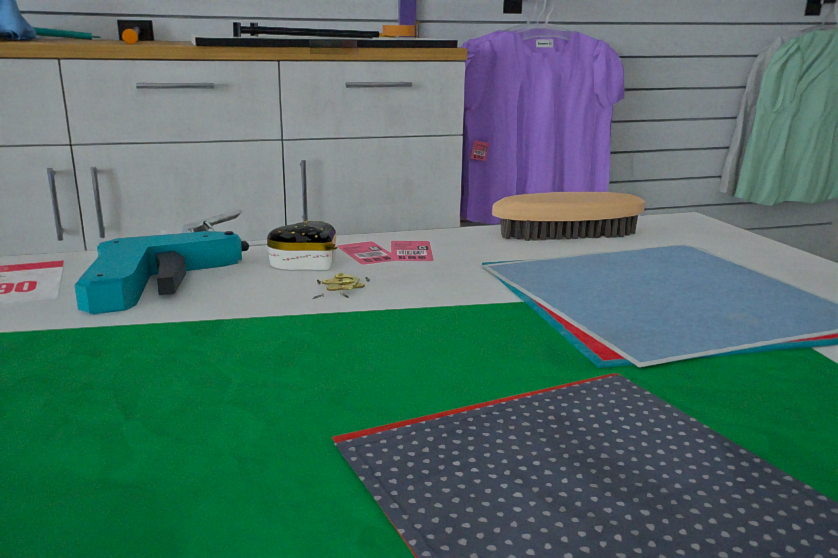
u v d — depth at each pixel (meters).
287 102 1.726
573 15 2.285
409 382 0.464
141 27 1.911
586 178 2.185
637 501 0.348
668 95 2.461
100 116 1.625
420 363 0.490
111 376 0.468
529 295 0.609
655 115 2.470
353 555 0.313
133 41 1.642
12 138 1.592
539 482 0.360
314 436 0.402
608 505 0.344
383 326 0.550
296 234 0.667
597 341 0.523
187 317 0.564
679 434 0.405
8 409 0.428
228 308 0.583
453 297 0.613
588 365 0.491
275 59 1.680
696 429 0.411
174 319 0.560
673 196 2.588
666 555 0.314
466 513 0.337
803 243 2.812
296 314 0.572
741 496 0.353
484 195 2.132
